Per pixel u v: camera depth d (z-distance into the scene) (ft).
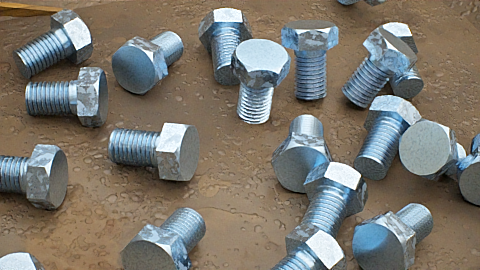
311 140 1.747
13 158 1.686
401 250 1.586
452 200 1.809
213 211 1.729
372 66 1.930
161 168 1.717
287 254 1.582
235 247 1.671
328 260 1.546
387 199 1.795
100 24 2.113
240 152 1.851
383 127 1.831
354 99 1.957
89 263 1.610
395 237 1.586
